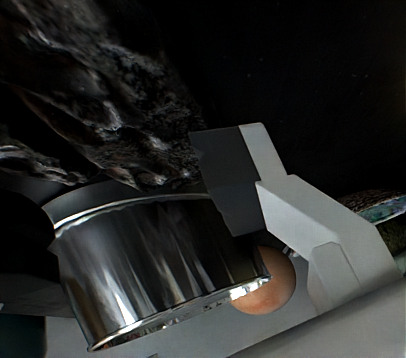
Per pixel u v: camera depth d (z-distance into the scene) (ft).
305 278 1.828
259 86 0.252
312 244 0.165
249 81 0.241
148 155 0.205
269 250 0.839
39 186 0.250
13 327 0.650
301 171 0.482
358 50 0.264
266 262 0.796
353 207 0.657
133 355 1.225
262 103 0.275
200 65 0.206
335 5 0.208
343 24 0.228
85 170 0.189
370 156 0.565
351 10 0.219
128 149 0.186
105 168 0.196
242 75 0.232
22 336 0.663
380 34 0.257
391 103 0.392
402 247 1.189
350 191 0.768
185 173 0.245
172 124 0.183
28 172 0.169
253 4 0.182
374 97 0.357
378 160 0.614
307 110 0.319
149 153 0.204
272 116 0.302
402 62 0.312
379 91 0.348
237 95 0.251
